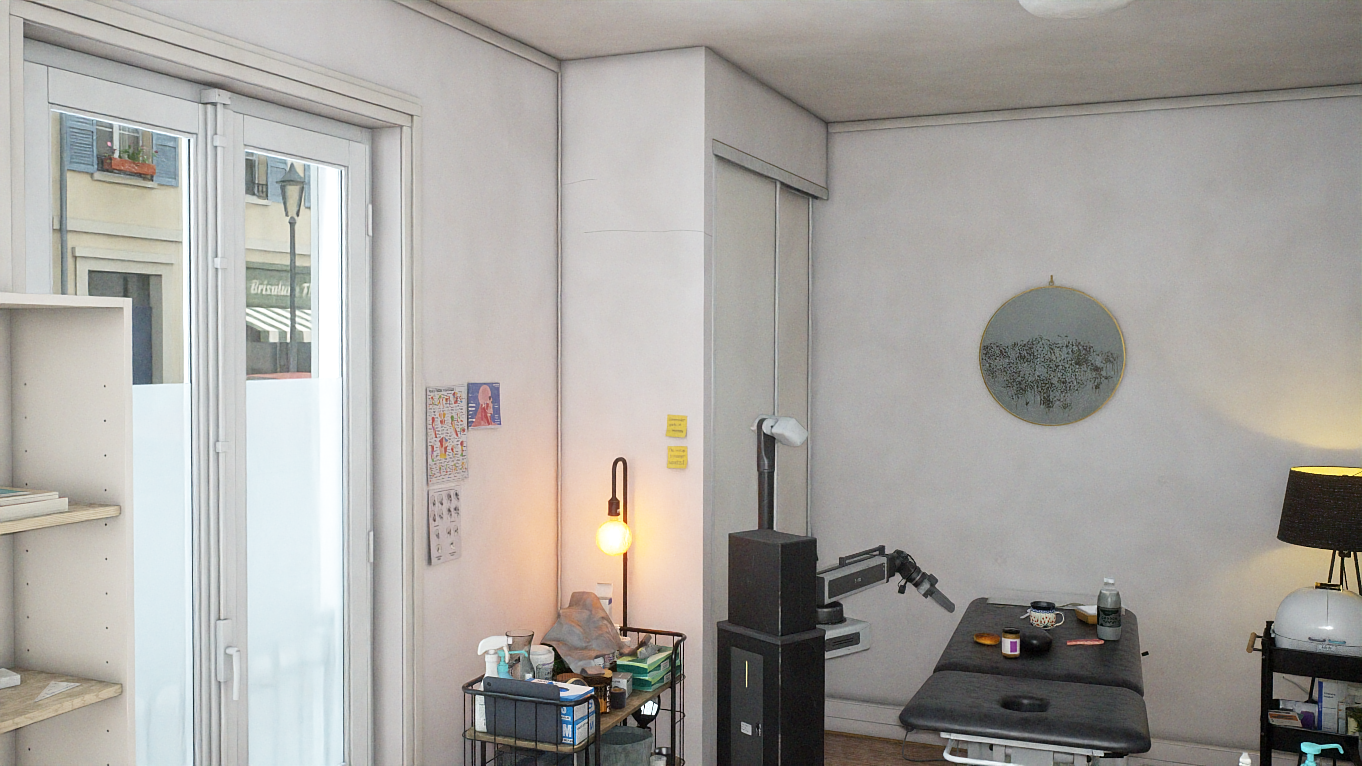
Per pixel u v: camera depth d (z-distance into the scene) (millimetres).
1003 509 5210
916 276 5340
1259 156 4777
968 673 3855
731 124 4327
